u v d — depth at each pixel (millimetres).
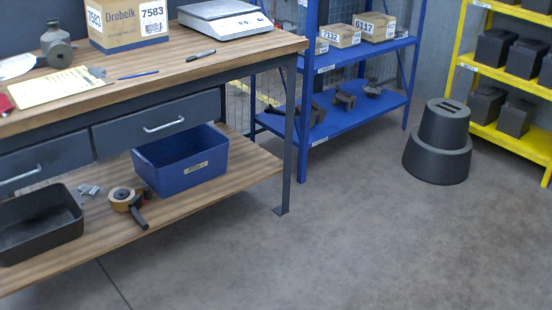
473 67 2681
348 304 1795
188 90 1588
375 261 2014
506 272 1946
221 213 2274
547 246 2093
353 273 1947
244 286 1864
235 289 1847
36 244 1529
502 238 2151
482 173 2663
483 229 2212
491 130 2812
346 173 2624
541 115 2857
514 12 2368
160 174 1822
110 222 1754
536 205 2389
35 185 2387
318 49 2363
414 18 3399
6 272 1472
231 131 2430
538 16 2268
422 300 1813
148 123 1514
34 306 1677
